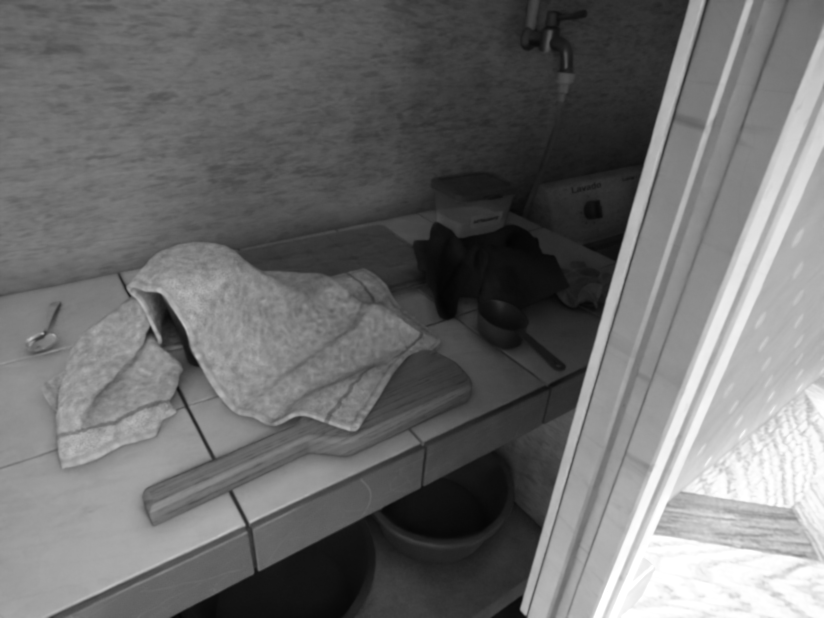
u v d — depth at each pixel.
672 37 1.373
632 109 1.412
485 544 1.160
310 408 0.570
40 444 0.550
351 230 0.992
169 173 0.840
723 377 0.402
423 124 1.065
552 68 1.191
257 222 0.960
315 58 0.888
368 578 0.946
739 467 0.509
